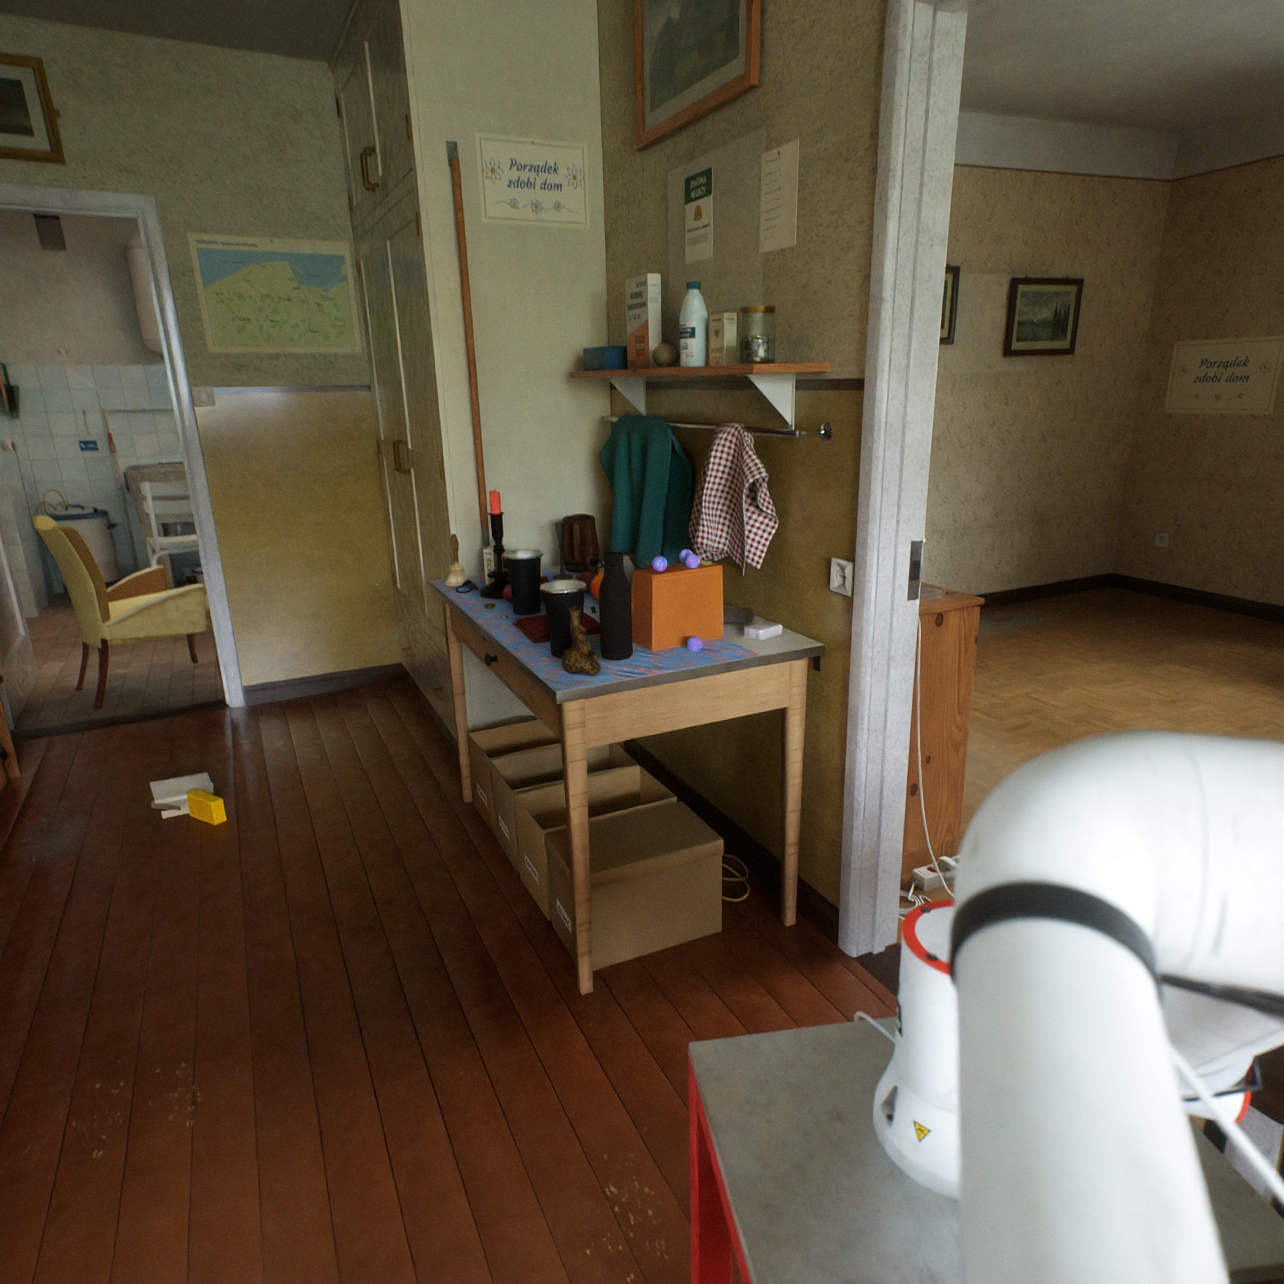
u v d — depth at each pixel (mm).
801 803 2319
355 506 4011
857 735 2033
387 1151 1688
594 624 2243
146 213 3411
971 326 4773
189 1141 1724
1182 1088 669
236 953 2272
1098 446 5428
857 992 2071
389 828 2881
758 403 2231
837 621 2063
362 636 4172
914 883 2472
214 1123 1762
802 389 2058
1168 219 5164
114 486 6268
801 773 2200
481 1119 1746
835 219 1874
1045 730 3534
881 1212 771
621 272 2832
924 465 1888
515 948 2255
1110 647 4551
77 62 3238
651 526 2610
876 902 2154
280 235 3626
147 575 4456
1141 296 5257
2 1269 1502
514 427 2926
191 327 3573
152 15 3118
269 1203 1590
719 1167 832
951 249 4590
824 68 1844
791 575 2207
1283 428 4773
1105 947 353
